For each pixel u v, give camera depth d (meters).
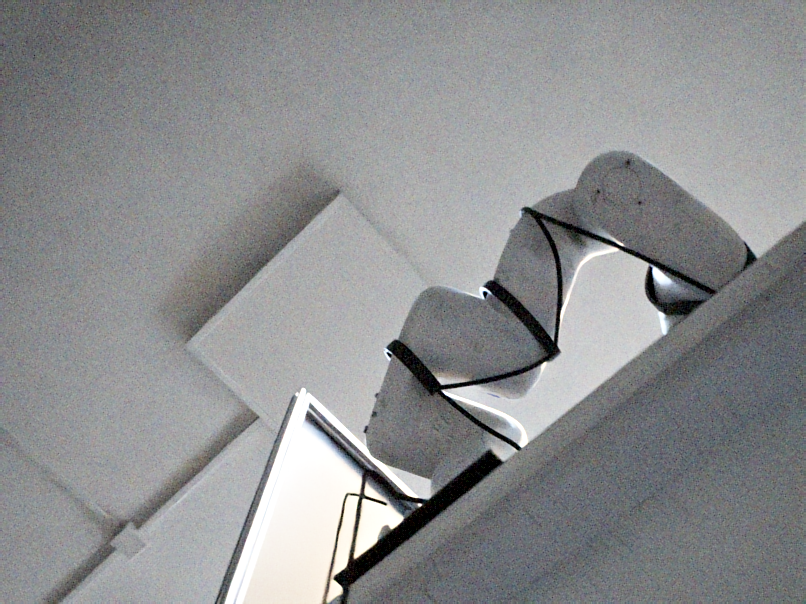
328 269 2.501
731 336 0.632
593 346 2.616
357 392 2.666
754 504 0.724
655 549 0.745
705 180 2.391
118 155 2.401
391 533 0.810
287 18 2.234
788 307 0.602
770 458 0.705
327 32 2.249
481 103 2.320
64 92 2.325
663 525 0.735
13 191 2.448
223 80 2.308
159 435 2.782
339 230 2.451
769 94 2.280
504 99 2.314
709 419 0.639
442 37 2.248
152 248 2.517
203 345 2.611
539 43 2.247
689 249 0.942
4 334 2.642
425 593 0.712
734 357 0.618
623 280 2.525
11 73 2.302
